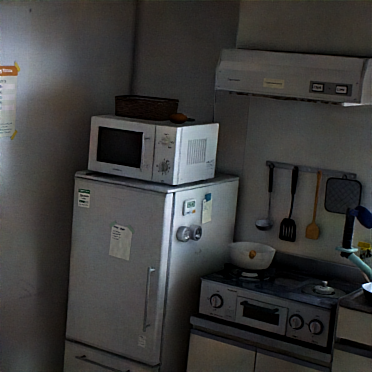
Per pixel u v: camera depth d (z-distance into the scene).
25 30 4.040
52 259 4.446
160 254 3.948
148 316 4.024
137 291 4.046
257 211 4.320
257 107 4.260
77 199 4.201
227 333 3.909
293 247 4.225
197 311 4.244
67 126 4.364
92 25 4.377
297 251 4.215
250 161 4.314
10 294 4.259
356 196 3.981
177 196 3.954
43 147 4.260
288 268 4.180
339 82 3.491
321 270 4.141
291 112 4.157
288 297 3.735
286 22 3.758
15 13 3.976
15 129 4.098
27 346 4.414
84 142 4.480
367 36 3.555
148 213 3.962
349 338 3.571
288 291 3.819
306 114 4.112
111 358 4.181
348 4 3.588
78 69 4.354
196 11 4.408
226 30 4.319
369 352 3.526
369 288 3.663
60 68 4.257
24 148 4.164
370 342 3.520
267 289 3.833
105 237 4.124
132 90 4.693
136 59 4.656
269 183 4.234
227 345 3.921
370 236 3.991
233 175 4.382
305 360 3.721
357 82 3.447
